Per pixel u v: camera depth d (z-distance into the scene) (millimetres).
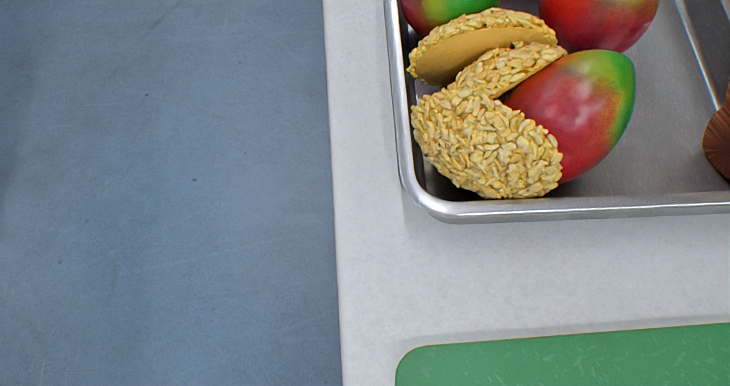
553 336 430
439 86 534
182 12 1657
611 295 456
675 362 420
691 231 479
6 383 1209
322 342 1240
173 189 1406
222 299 1284
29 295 1292
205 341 1244
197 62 1577
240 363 1223
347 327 447
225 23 1638
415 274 465
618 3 490
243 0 1675
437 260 470
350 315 451
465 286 460
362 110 535
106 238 1351
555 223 484
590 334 430
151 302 1283
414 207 491
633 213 475
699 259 468
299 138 1467
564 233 479
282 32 1621
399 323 448
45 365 1224
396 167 508
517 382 415
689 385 413
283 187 1406
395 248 475
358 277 464
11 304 1283
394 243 477
